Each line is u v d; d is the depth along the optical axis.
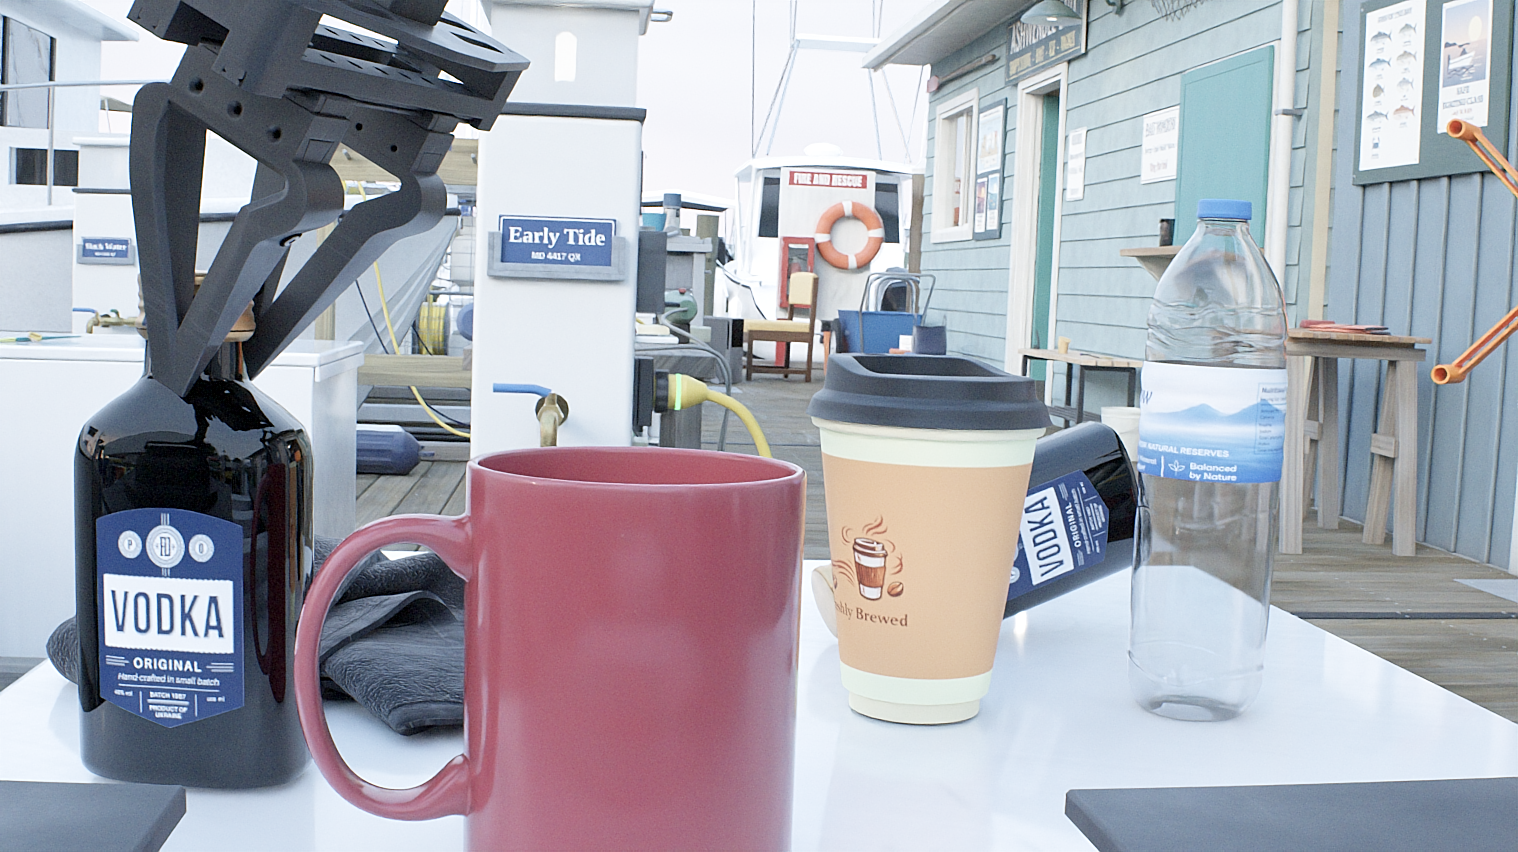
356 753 0.465
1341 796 0.309
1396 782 0.319
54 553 2.605
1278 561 4.643
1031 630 0.681
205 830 0.392
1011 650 0.641
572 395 2.174
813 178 14.073
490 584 0.358
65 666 0.509
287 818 0.405
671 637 0.348
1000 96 10.763
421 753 0.468
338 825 0.402
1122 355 8.147
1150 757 0.496
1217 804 0.303
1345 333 4.812
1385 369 5.424
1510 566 4.555
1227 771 0.483
